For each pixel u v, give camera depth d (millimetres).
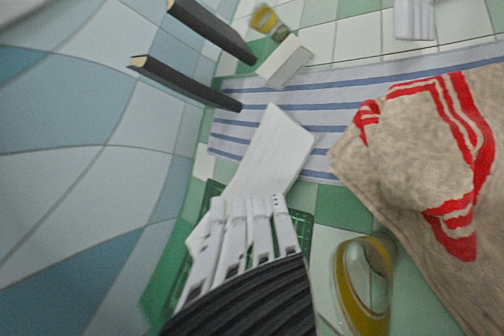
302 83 402
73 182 340
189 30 613
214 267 124
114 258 368
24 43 327
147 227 401
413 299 181
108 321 367
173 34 563
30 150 318
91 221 351
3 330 311
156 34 516
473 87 240
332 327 199
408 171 202
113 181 372
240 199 186
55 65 342
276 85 394
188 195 395
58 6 356
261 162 331
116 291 371
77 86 355
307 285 100
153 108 467
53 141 331
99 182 359
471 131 191
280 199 195
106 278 363
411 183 192
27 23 332
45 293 327
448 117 227
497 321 157
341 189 274
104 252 360
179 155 491
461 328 165
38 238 321
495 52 262
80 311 347
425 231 179
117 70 411
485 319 159
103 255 360
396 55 341
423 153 212
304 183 303
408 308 180
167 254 347
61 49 349
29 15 334
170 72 326
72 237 339
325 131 333
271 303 95
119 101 403
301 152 296
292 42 395
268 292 99
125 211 379
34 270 320
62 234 333
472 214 159
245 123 420
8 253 309
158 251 410
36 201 320
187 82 351
